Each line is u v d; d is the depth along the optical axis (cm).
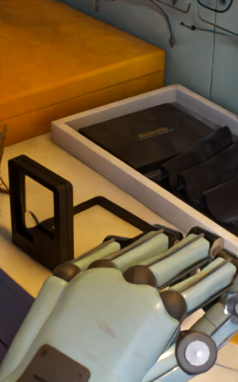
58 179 94.9
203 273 51.8
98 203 111.6
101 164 116.9
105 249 54.6
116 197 113.3
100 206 111.5
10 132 122.5
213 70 129.3
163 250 54.7
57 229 96.0
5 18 144.6
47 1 151.7
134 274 49.8
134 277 49.7
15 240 103.3
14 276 99.0
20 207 101.4
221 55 127.0
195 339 49.4
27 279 98.6
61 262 97.9
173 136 122.5
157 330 48.2
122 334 48.0
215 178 114.2
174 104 134.2
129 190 113.6
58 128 122.6
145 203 111.7
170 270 51.5
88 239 105.4
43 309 50.8
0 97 119.9
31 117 123.8
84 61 130.6
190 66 132.9
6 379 49.0
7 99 120.1
